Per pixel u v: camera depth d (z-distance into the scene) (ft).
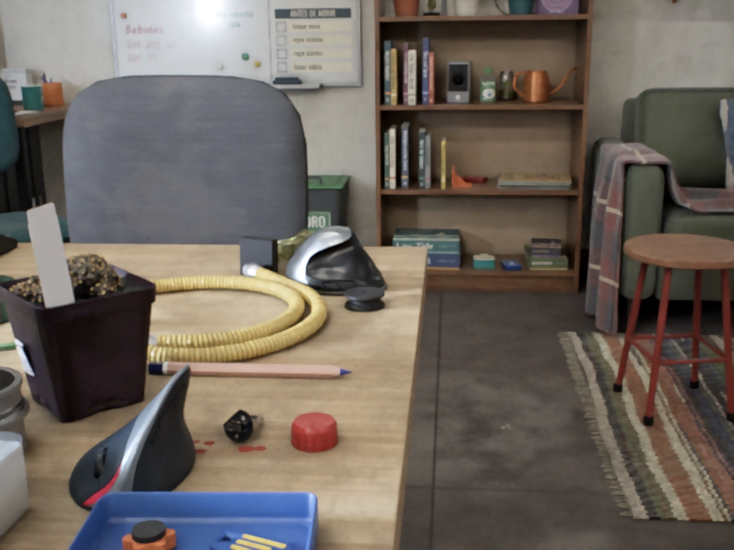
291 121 4.588
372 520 1.790
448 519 6.461
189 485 1.935
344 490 1.907
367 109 12.493
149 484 1.855
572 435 7.766
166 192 4.771
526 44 11.985
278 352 2.726
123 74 12.603
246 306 3.183
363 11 12.148
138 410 2.320
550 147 12.318
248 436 2.120
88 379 2.245
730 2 11.713
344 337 2.852
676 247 7.888
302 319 3.034
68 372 2.201
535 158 12.375
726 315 7.783
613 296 10.045
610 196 9.984
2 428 1.991
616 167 9.922
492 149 12.394
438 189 11.698
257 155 4.608
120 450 1.855
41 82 12.796
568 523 6.392
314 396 2.396
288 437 2.157
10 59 12.748
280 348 2.719
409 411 2.352
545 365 9.377
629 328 8.401
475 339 10.181
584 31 11.182
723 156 11.212
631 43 11.955
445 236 12.140
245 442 2.134
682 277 9.950
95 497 1.830
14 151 10.380
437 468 7.210
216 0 12.222
